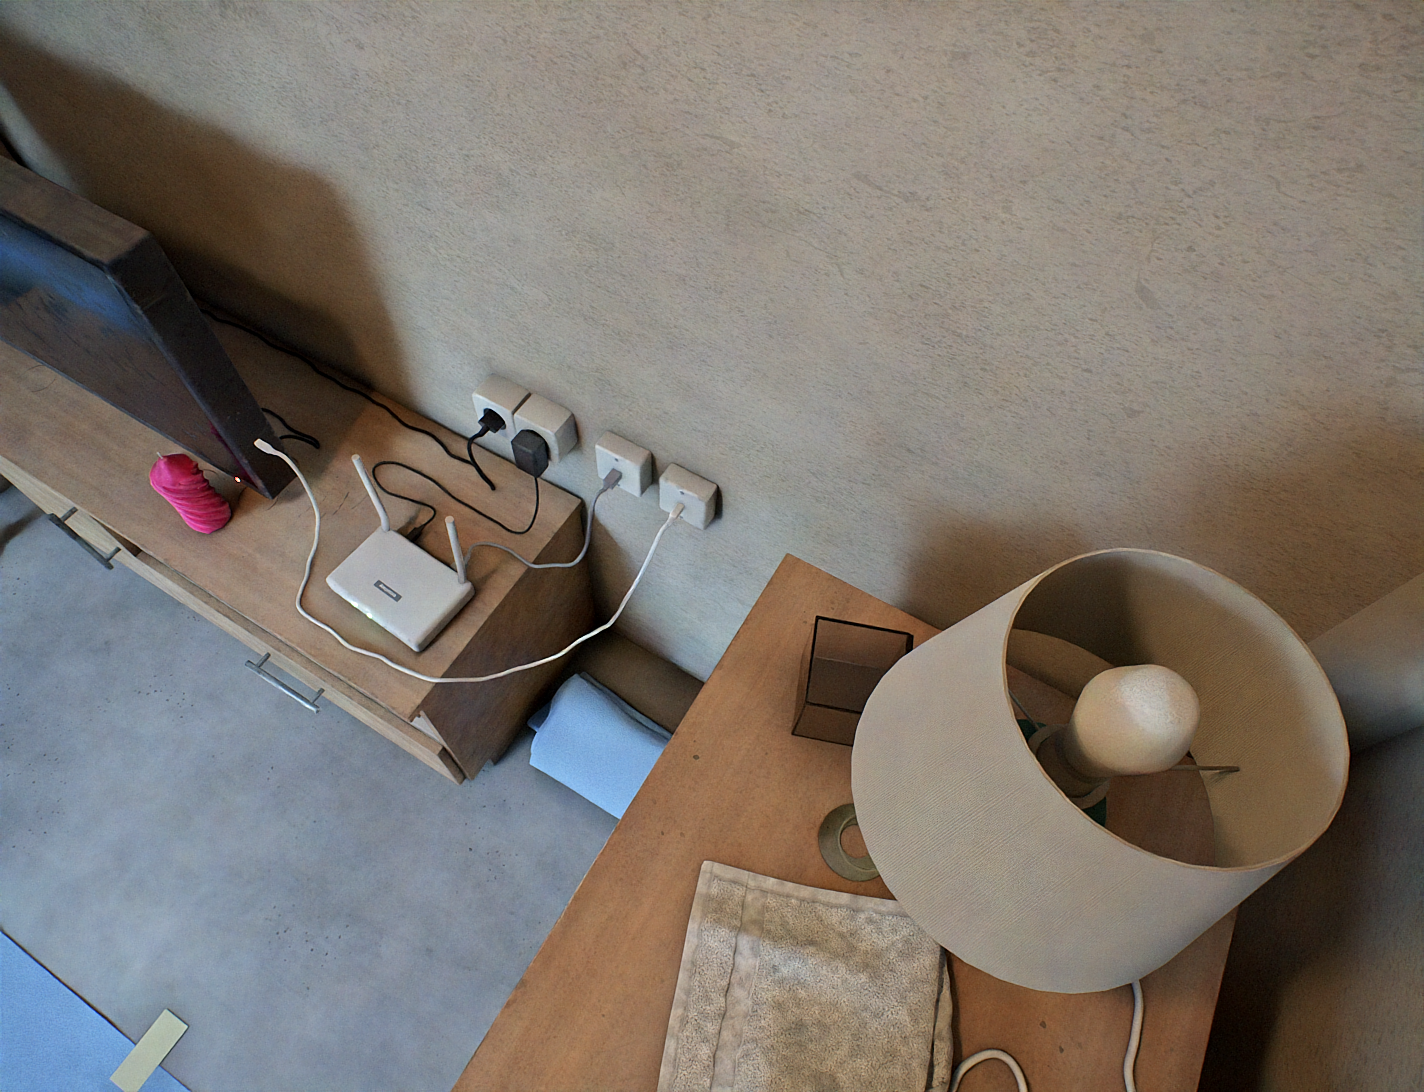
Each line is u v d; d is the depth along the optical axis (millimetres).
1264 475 648
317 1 794
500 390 1137
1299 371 574
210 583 1205
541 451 1126
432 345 1186
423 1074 1287
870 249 683
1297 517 661
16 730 1540
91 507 1264
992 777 423
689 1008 594
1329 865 781
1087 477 744
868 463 886
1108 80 502
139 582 1703
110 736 1540
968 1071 583
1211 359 600
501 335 1072
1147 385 643
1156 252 564
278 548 1238
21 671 1598
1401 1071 597
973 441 783
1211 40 461
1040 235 598
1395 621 687
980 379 724
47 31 1090
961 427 778
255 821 1471
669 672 1640
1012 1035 595
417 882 1429
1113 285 597
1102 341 635
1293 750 455
